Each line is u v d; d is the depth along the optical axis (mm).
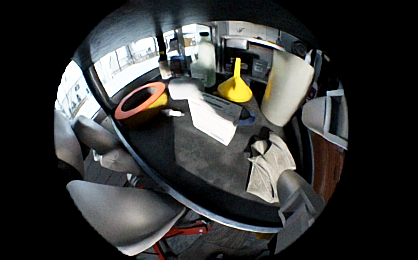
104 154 142
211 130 199
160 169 174
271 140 162
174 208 116
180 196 112
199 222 340
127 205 52
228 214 111
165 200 122
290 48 644
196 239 302
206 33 202
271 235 113
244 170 159
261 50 1095
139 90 349
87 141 92
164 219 73
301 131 185
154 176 133
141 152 202
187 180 158
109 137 166
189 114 271
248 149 186
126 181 568
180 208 138
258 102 287
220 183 150
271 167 128
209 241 283
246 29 886
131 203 60
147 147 211
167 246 227
